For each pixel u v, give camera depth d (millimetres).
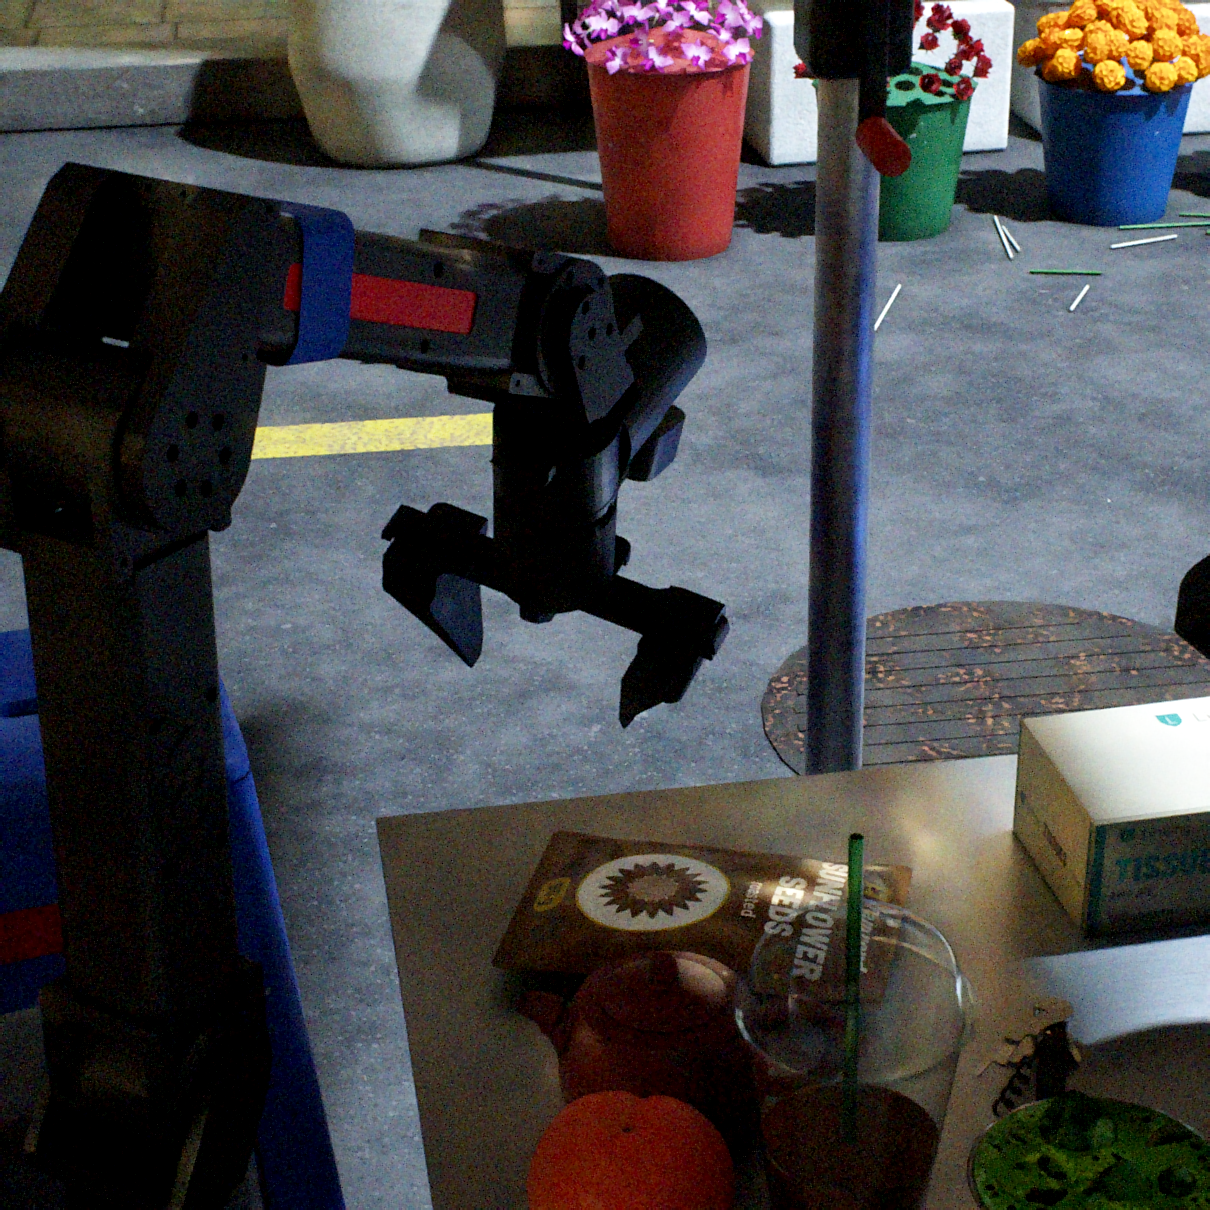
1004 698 2969
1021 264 4419
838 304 1671
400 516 1203
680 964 1115
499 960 1213
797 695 2981
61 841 917
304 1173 1925
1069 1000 1201
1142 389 3872
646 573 3295
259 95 5291
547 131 5226
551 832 1344
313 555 3355
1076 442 3683
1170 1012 1192
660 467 1206
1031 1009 1195
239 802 1806
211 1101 939
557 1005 1098
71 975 943
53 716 894
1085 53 4451
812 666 1804
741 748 2873
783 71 4881
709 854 1277
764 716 2936
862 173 1632
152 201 864
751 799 1373
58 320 886
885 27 1539
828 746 1823
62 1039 951
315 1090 1917
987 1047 1168
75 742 892
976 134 5023
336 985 2457
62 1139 979
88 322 879
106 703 876
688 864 1267
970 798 1372
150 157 5079
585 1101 1019
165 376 822
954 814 1357
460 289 981
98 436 825
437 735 2907
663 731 2911
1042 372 3942
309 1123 1915
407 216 4706
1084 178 4572
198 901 926
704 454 3656
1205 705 1322
